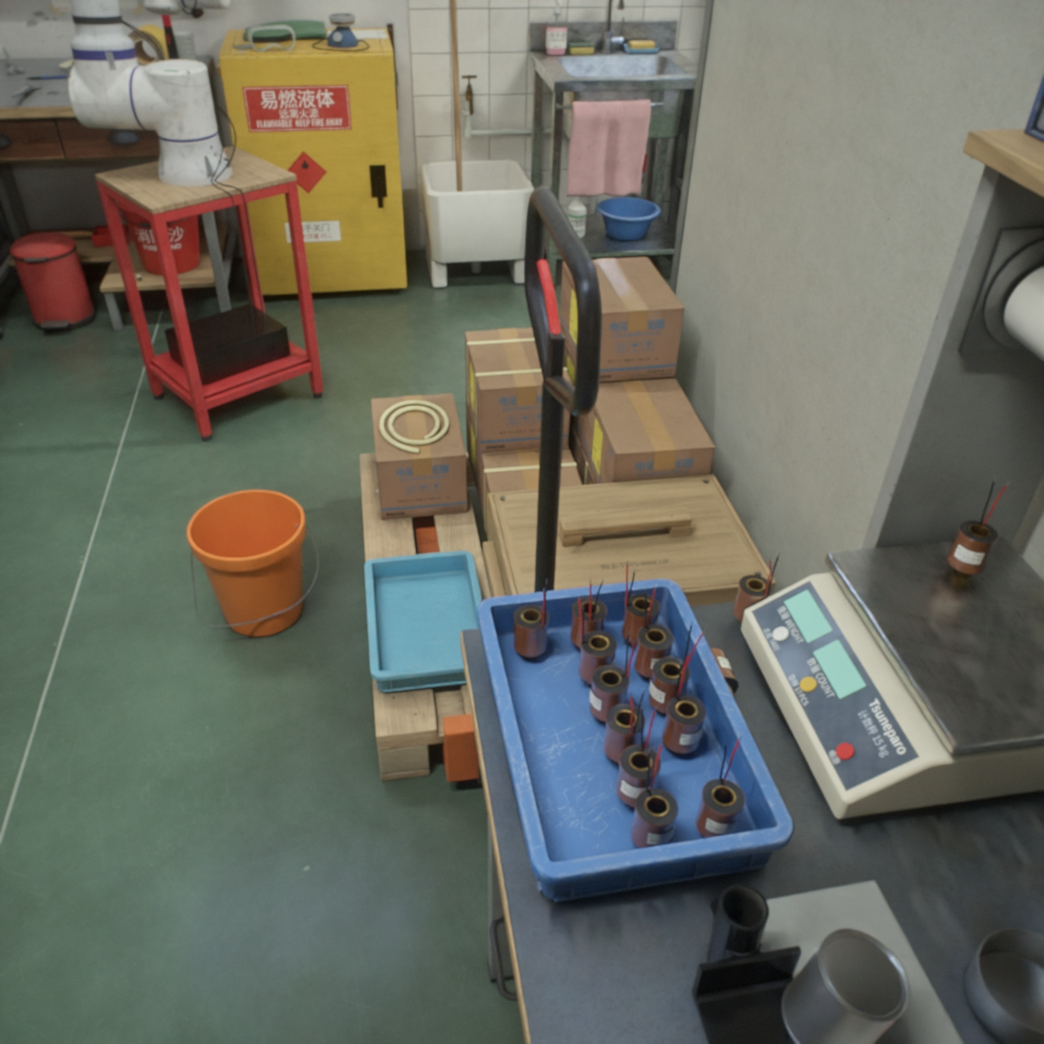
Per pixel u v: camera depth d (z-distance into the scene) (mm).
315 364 3018
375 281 3679
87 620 2250
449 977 1586
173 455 2814
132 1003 1543
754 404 1976
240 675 2119
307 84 3204
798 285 1727
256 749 1956
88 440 2870
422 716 1851
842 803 912
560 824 918
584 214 3815
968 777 914
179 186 2559
